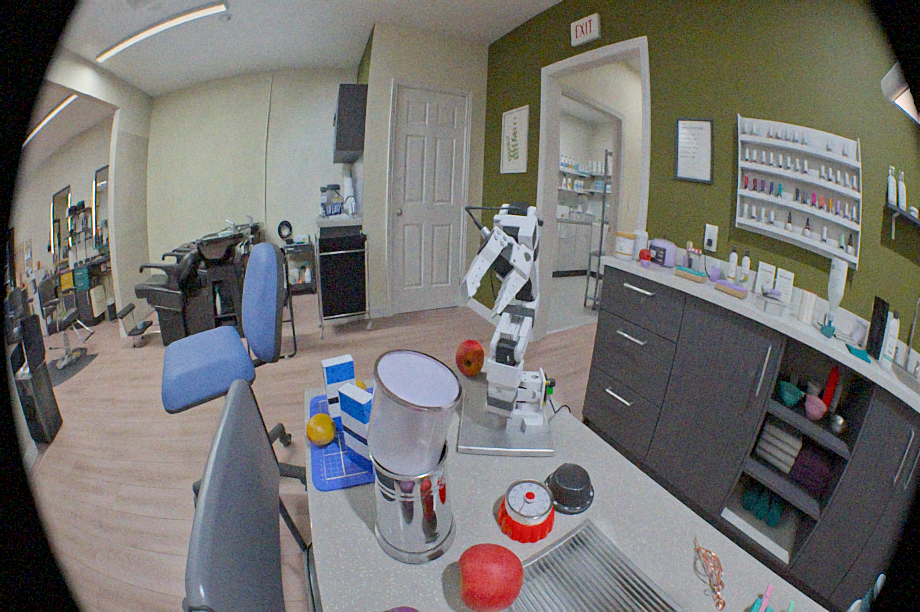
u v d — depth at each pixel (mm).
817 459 560
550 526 340
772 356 742
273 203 3553
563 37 2094
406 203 3175
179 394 663
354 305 2846
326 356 2403
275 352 987
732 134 1103
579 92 2597
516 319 548
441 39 2847
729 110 1081
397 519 284
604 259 1499
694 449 1062
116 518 461
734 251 1126
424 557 297
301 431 1554
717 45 1016
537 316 2900
